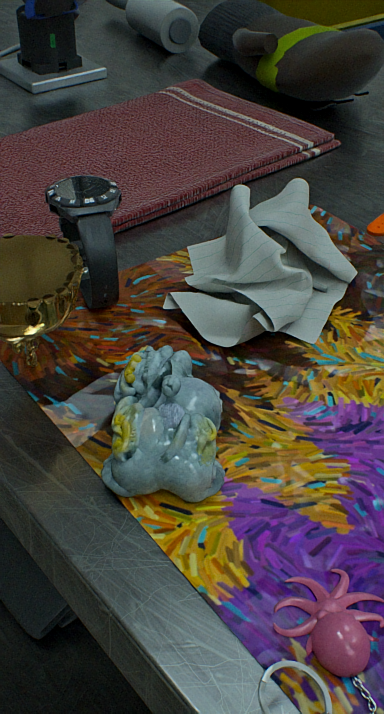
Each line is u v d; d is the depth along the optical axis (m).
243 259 0.518
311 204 0.658
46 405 0.457
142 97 0.832
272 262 0.515
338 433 0.440
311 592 0.357
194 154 0.713
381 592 0.358
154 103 0.811
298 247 0.529
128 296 0.546
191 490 0.387
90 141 0.735
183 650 0.335
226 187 0.676
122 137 0.743
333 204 0.658
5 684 1.079
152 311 0.532
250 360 0.491
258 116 0.782
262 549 0.376
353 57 0.764
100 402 0.459
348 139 0.766
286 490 0.406
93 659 1.109
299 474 0.415
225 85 0.883
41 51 0.861
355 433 0.440
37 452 0.428
